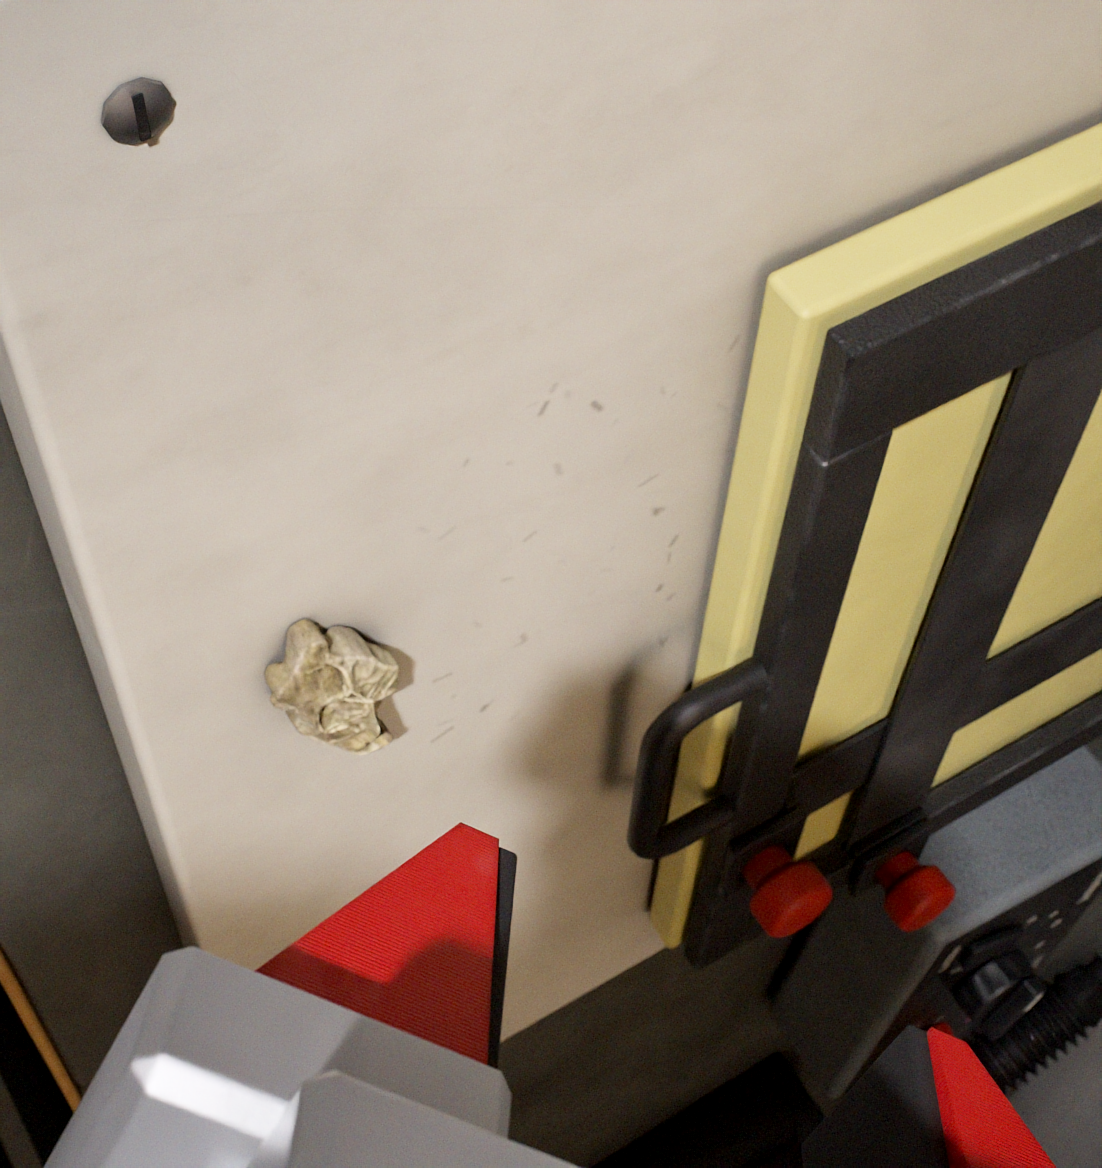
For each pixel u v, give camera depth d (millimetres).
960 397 409
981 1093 151
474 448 350
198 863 415
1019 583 518
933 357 363
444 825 471
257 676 369
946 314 353
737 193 335
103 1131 110
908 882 590
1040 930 806
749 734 467
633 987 752
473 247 306
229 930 449
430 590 381
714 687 438
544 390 349
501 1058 727
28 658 367
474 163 291
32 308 263
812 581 412
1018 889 742
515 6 270
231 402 302
